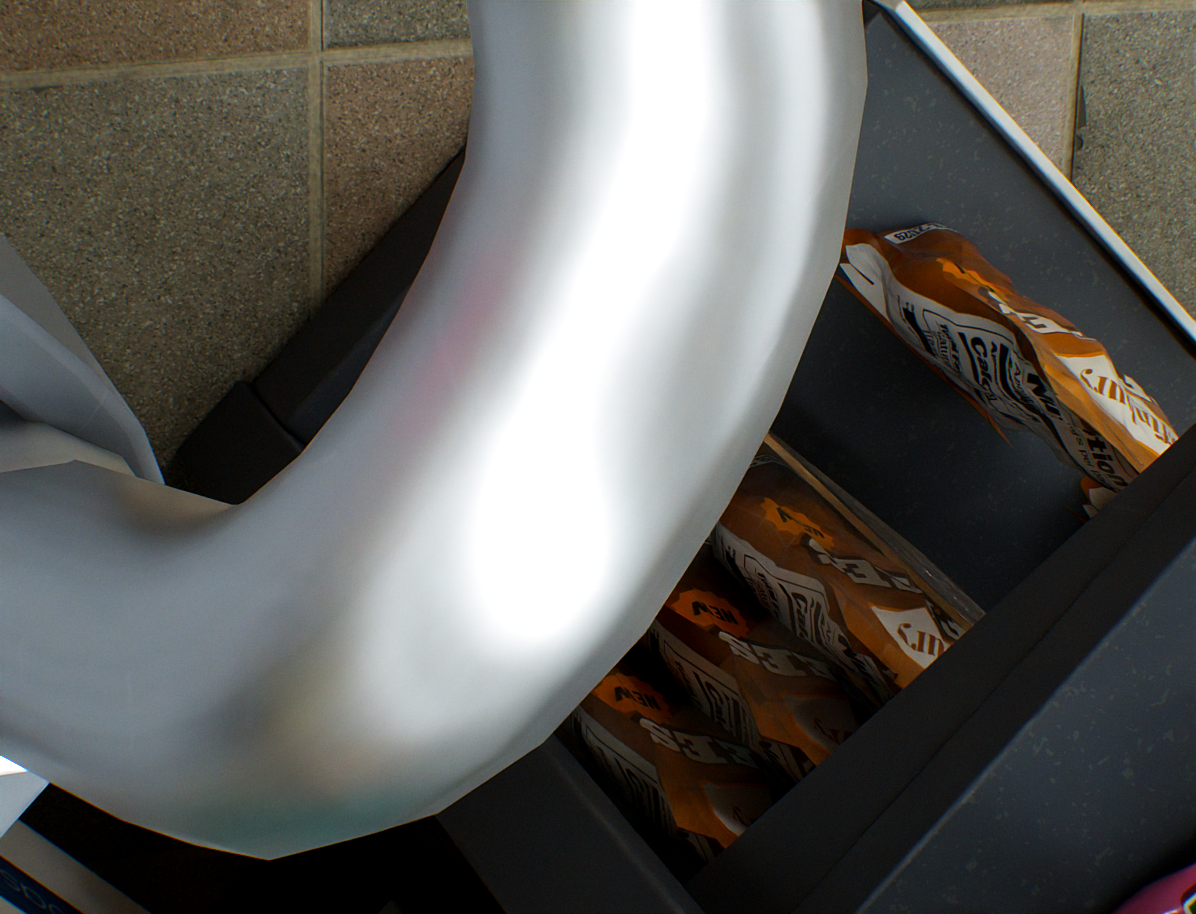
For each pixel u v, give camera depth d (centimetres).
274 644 17.0
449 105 117.9
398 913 116.5
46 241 113.6
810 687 103.9
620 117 15.7
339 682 16.8
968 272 107.7
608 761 106.0
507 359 16.1
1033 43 126.6
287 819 17.7
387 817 17.7
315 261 118.2
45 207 113.1
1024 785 81.0
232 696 17.3
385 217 118.5
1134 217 131.6
